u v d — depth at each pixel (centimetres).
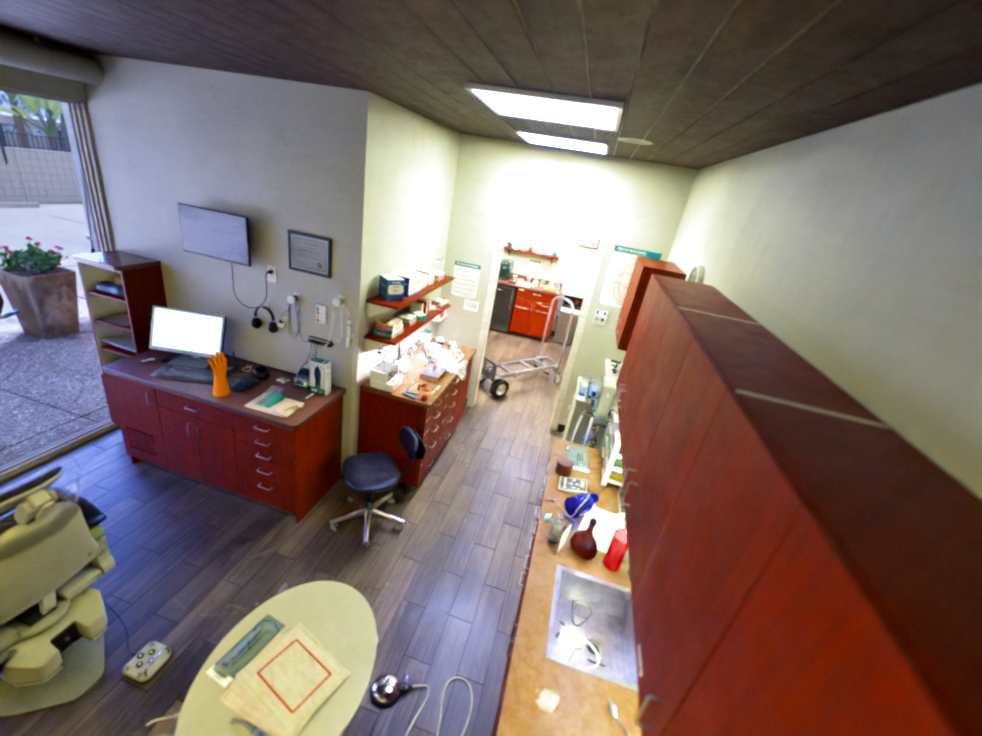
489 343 704.7
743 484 77.0
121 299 311.9
